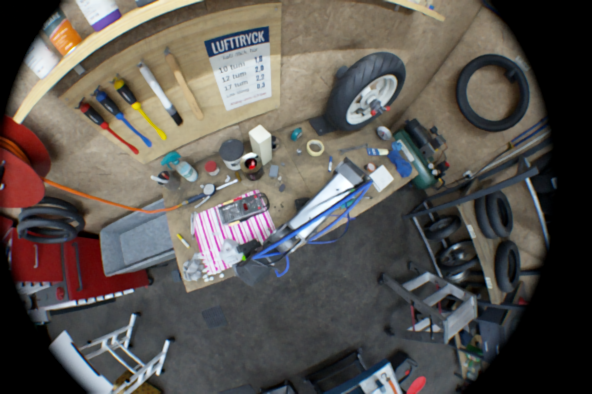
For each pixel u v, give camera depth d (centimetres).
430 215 144.6
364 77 42.8
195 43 34.3
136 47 26.7
